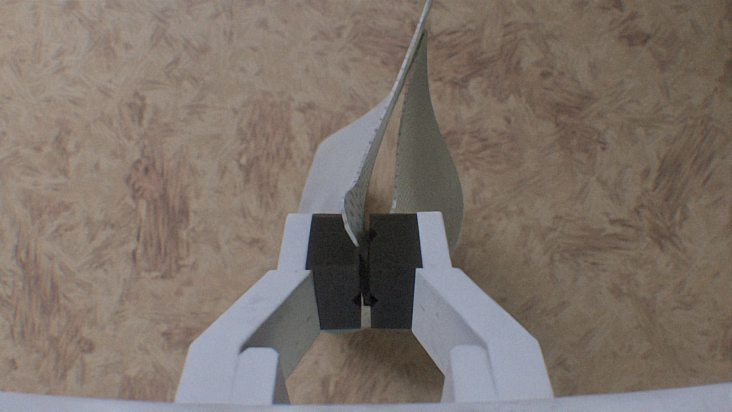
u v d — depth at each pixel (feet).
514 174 0.939
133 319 0.955
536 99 0.930
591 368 0.961
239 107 0.931
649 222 0.944
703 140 0.935
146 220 0.943
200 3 0.919
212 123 0.932
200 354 0.237
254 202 0.941
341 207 0.303
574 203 0.942
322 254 0.297
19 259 0.948
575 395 0.965
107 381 0.963
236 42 0.924
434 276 0.282
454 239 0.779
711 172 0.939
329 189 0.663
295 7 0.920
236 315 0.258
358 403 0.965
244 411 0.192
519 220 0.944
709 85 0.928
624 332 0.957
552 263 0.949
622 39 0.923
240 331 0.248
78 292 0.952
